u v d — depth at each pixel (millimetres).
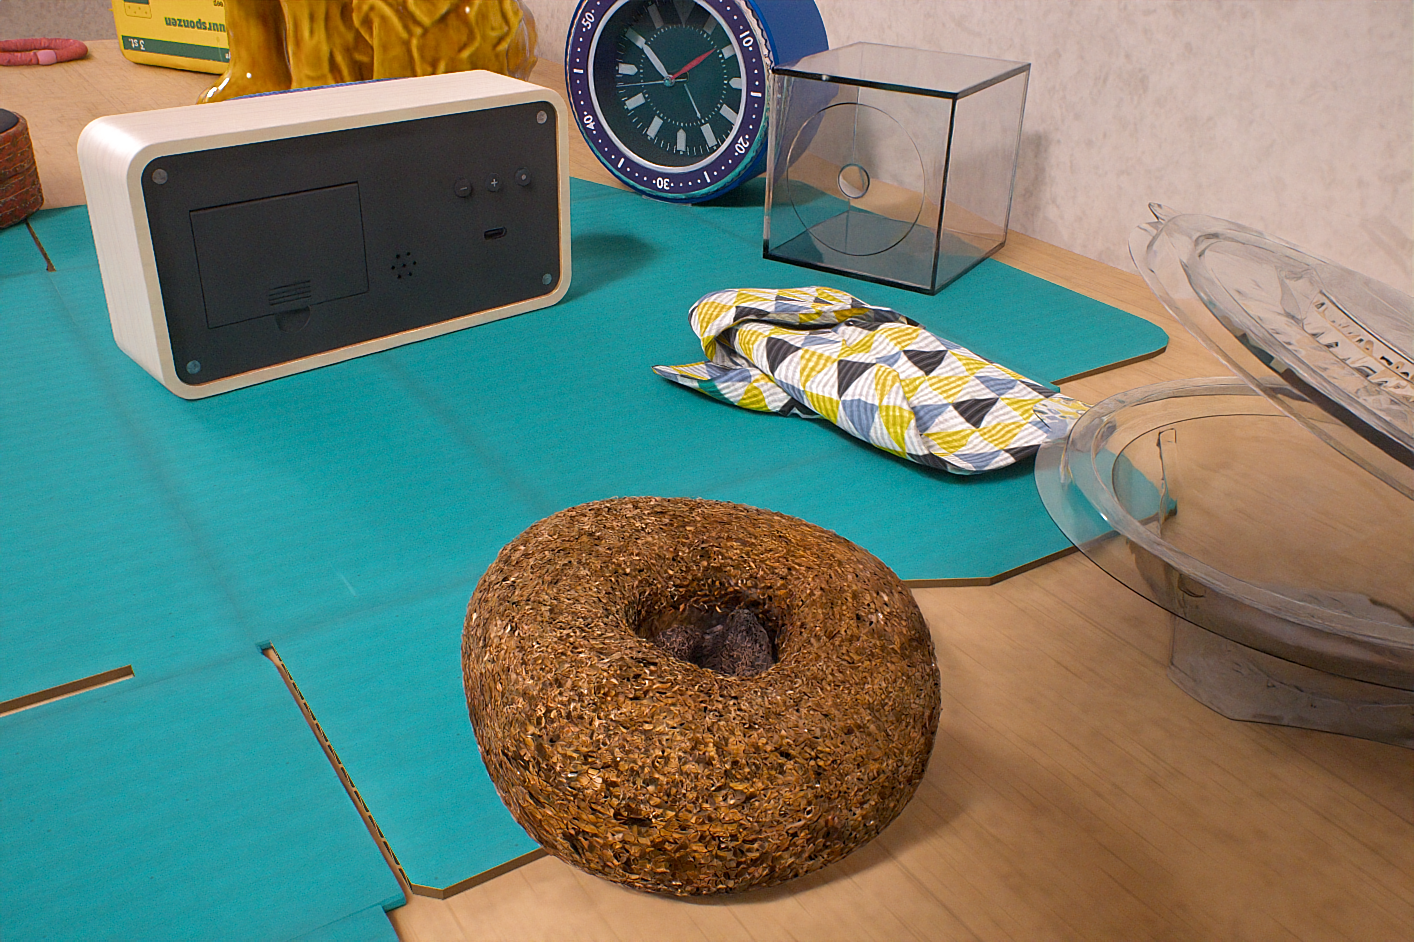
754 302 397
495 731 214
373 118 388
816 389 362
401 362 415
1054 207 554
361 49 664
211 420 373
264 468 347
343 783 242
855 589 234
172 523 320
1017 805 241
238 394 389
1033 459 364
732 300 399
